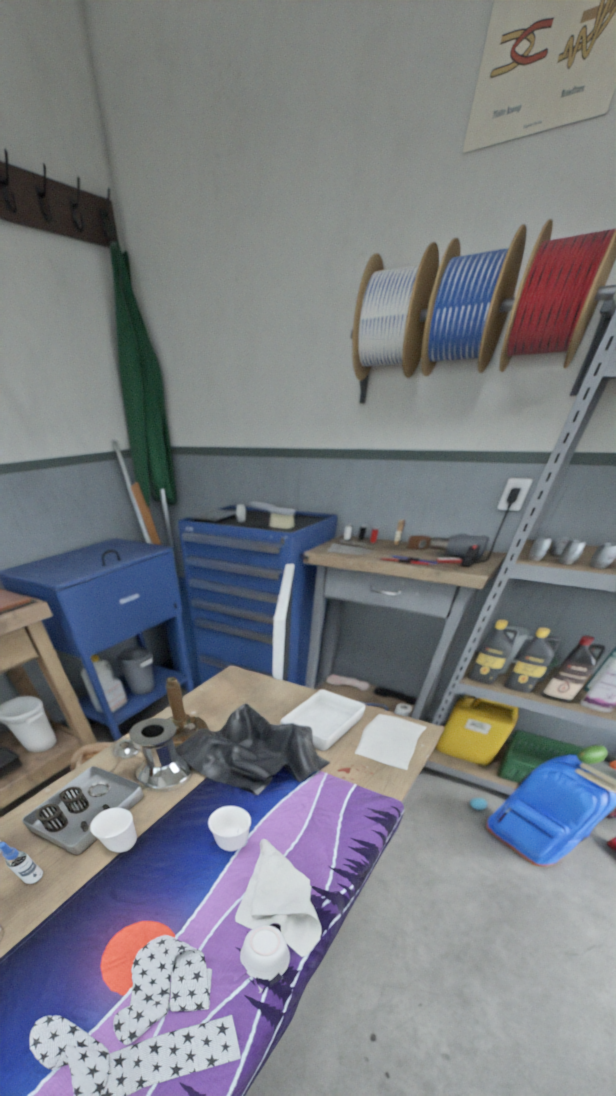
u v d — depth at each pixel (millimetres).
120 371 1627
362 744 836
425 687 1699
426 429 1363
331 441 1533
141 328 1546
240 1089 432
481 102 932
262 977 491
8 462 1485
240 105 1124
